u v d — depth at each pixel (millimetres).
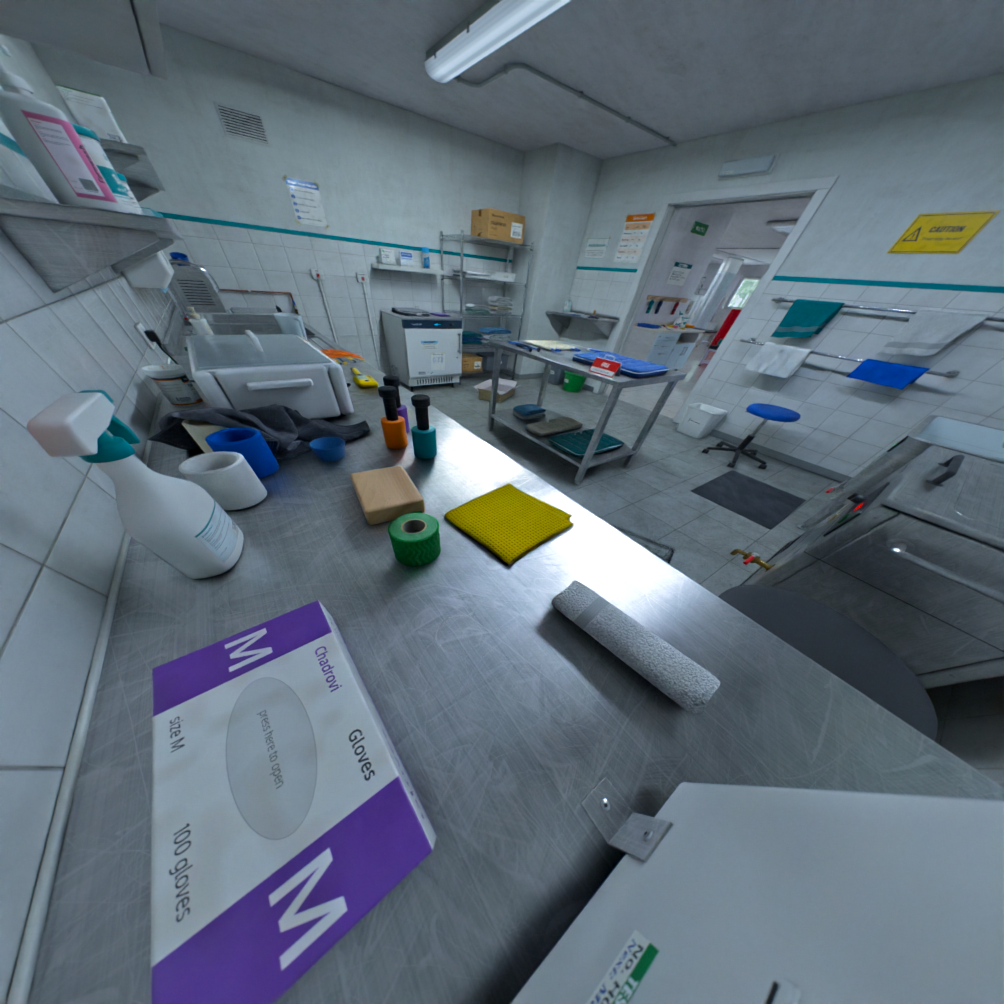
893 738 307
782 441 2614
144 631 333
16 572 277
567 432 2381
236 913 164
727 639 382
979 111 1509
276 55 1828
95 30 359
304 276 2642
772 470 2504
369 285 2924
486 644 352
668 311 4803
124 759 250
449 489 598
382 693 303
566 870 221
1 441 325
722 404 2856
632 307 3180
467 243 3116
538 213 2988
